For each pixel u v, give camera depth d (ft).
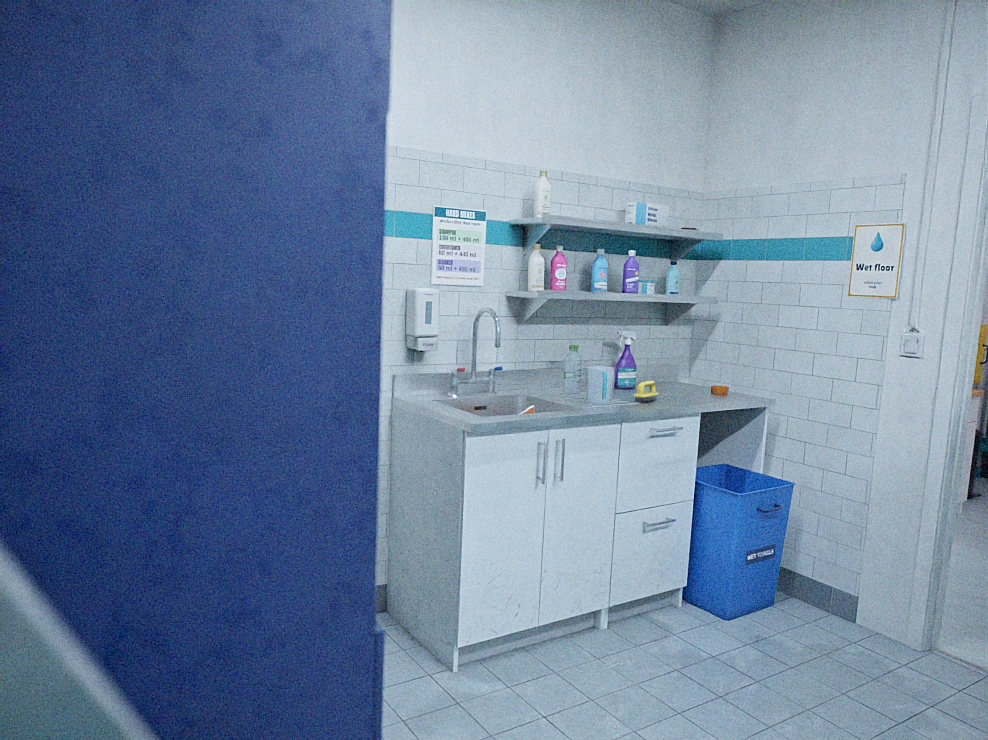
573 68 10.617
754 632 9.937
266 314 3.224
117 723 1.031
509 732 7.492
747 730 7.711
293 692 3.531
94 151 2.791
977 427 18.961
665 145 11.786
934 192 9.299
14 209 2.679
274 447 3.322
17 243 2.697
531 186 10.443
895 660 9.345
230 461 3.223
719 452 11.757
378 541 9.857
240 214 3.109
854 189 10.125
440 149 9.637
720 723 7.814
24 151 2.672
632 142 11.403
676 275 11.672
